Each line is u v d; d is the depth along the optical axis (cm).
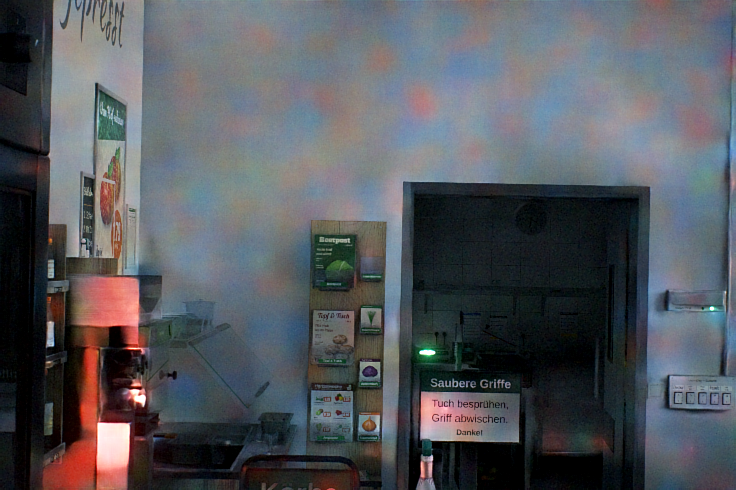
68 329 401.0
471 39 631.9
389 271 631.0
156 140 631.7
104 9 539.6
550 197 644.9
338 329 625.8
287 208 631.3
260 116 631.7
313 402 626.0
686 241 631.0
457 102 631.7
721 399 626.9
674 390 626.9
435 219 1051.3
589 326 1050.5
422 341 1050.5
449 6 632.0
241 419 630.5
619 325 652.6
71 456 400.7
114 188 564.0
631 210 647.3
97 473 400.8
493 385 359.6
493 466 873.8
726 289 629.4
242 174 631.5
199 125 631.7
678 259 630.9
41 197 121.1
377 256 629.3
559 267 1050.9
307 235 631.2
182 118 631.7
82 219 502.3
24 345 118.7
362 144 631.5
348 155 631.5
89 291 401.1
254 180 631.5
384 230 629.4
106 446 400.8
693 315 630.7
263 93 631.8
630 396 640.2
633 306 637.5
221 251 631.2
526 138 631.5
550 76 631.7
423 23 632.0
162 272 631.1
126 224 596.7
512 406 359.6
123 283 401.1
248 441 563.0
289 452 630.4
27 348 118.7
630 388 640.6
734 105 631.5
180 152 631.6
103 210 541.6
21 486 118.6
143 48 632.0
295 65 631.9
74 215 492.7
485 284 1050.8
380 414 628.7
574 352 1002.1
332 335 625.1
